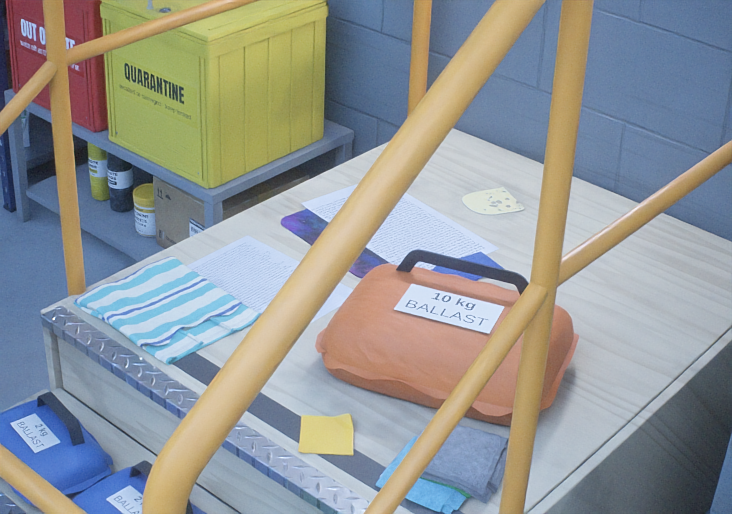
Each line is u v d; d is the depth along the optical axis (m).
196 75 2.712
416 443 1.421
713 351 2.175
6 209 3.516
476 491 1.810
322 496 1.814
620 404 2.030
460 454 1.844
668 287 2.346
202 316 2.192
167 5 2.799
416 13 2.752
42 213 3.510
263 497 1.952
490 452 1.864
